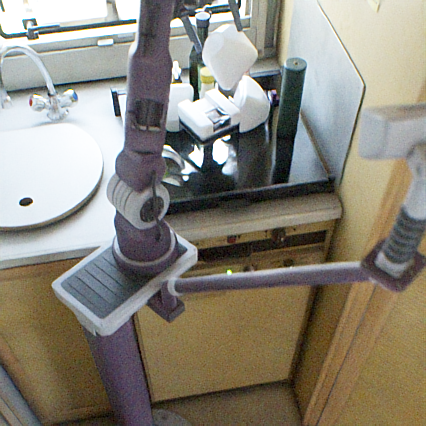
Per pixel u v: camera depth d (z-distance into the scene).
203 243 1.248
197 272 1.329
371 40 0.970
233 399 1.975
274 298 1.479
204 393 1.967
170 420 1.887
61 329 1.441
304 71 1.150
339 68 1.114
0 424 1.464
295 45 1.352
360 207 1.135
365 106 1.036
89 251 1.195
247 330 1.595
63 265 1.221
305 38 1.276
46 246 1.189
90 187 1.249
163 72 0.760
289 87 1.176
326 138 1.248
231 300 1.452
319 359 1.602
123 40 1.419
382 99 0.966
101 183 1.288
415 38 0.831
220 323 1.538
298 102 1.209
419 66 0.833
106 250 1.054
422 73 0.828
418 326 1.212
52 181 1.262
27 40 1.419
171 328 1.515
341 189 1.222
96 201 1.257
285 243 1.322
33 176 1.273
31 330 1.421
